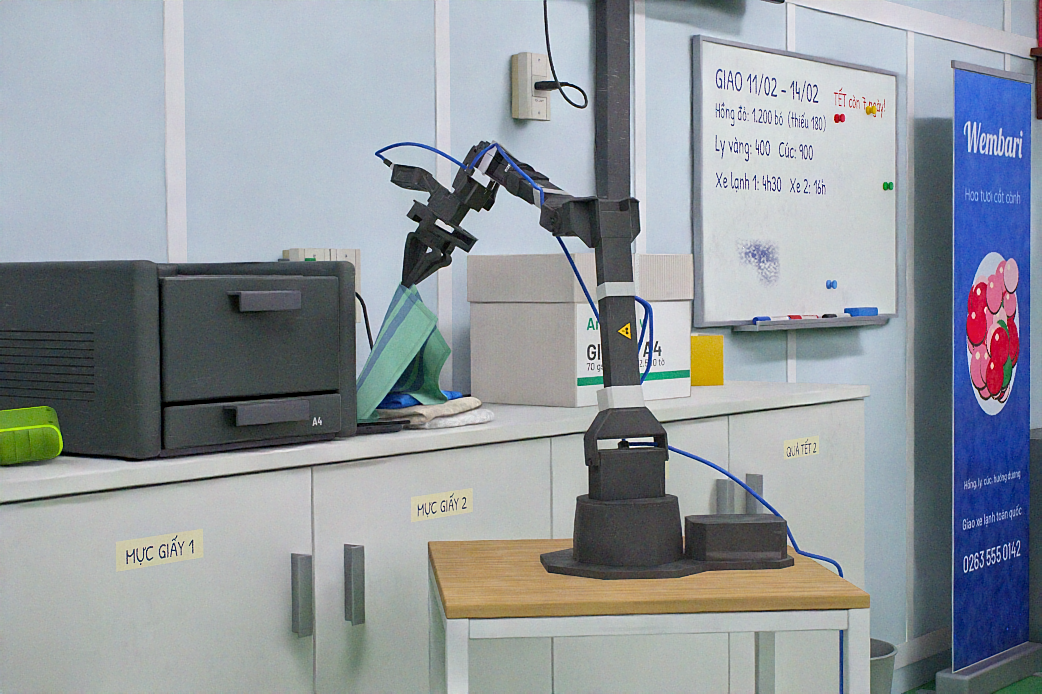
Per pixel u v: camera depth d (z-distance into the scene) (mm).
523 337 2963
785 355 4094
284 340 2241
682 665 2951
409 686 2419
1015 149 4727
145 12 2611
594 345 2929
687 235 3762
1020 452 4790
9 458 2021
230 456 2147
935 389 4718
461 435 2482
